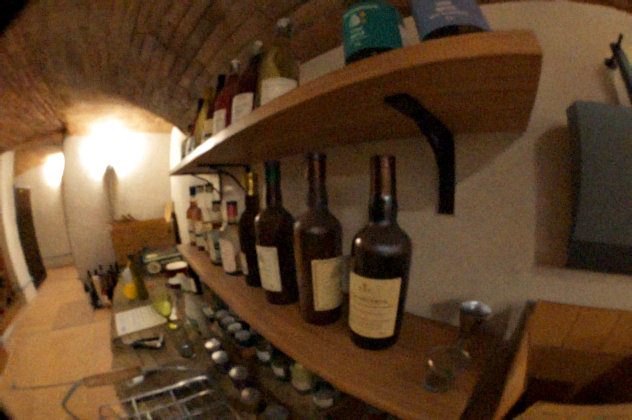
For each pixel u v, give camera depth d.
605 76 0.080
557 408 0.050
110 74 0.513
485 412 0.155
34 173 1.171
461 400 0.151
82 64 0.344
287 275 0.398
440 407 0.148
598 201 0.122
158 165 1.828
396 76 0.125
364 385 0.202
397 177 0.357
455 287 0.313
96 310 1.068
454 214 0.303
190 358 0.507
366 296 0.255
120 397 0.241
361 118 0.234
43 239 1.409
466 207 0.289
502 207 0.253
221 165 0.597
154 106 0.853
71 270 1.651
